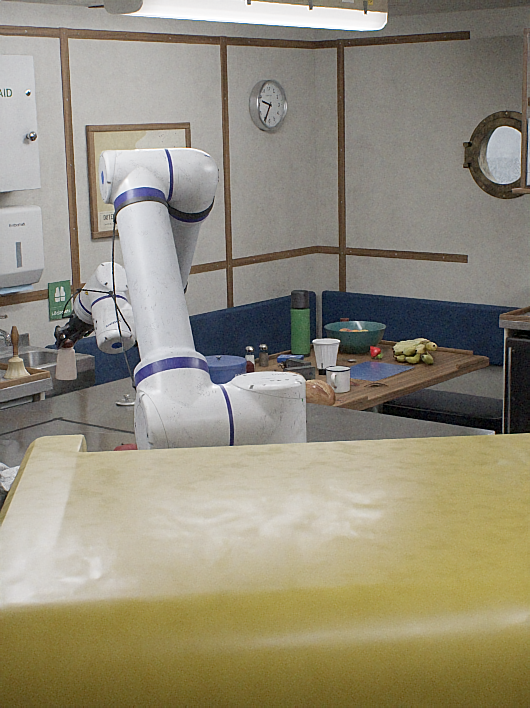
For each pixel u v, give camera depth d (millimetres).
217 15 3727
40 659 950
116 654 954
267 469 1373
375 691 964
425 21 5286
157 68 4893
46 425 3371
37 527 1185
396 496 1259
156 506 1244
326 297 5800
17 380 3665
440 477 1324
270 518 1196
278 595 999
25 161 4226
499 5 4927
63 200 4583
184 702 953
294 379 2554
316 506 1231
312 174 5766
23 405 3612
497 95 5129
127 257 2647
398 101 5437
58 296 4605
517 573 1031
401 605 989
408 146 5443
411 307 5508
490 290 5303
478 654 971
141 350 2570
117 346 3198
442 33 5240
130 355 4877
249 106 5350
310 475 1344
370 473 1347
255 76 5368
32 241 4339
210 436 2470
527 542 1108
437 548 1098
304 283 5808
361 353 4900
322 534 1144
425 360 4616
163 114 4948
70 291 4649
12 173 4187
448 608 988
